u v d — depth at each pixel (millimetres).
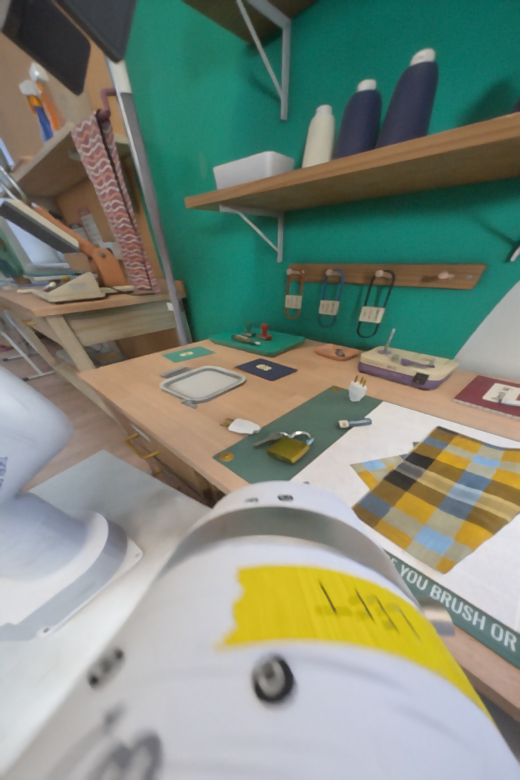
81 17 71
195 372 548
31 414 245
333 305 613
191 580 52
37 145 1134
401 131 321
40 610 254
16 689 245
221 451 331
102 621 289
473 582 192
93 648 269
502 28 309
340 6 378
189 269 956
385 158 297
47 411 257
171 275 711
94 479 476
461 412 400
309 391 473
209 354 664
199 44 520
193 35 517
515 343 473
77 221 1310
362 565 59
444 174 343
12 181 718
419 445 323
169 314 1078
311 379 518
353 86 416
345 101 432
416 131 320
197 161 675
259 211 562
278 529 66
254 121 536
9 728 224
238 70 503
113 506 423
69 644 273
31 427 241
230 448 335
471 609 179
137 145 533
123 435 1398
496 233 409
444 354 562
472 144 252
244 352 671
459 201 415
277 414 408
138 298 938
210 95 562
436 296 510
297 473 294
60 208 1348
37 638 278
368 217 506
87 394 1442
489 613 175
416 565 203
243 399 453
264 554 56
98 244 1309
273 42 447
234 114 553
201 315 1083
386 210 482
